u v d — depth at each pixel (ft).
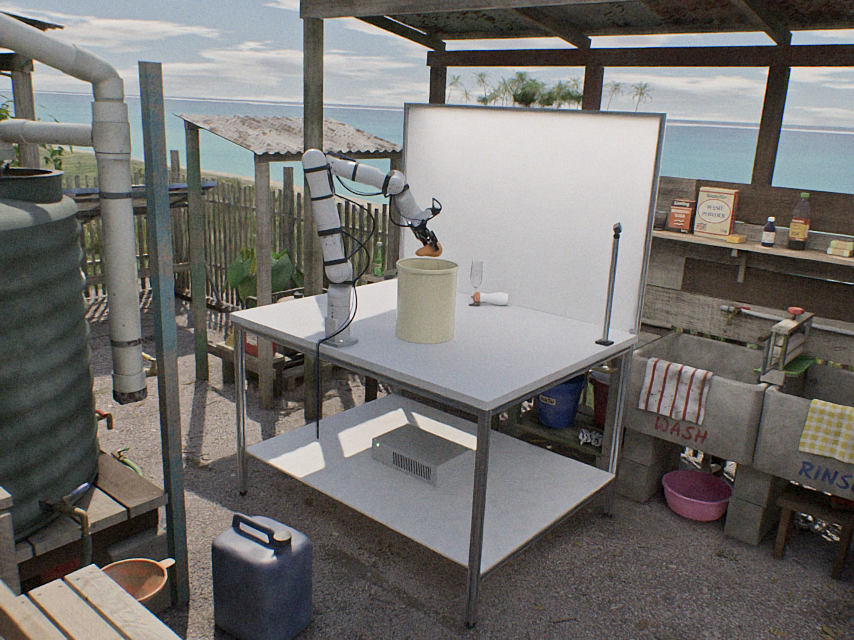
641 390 11.329
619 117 10.391
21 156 10.968
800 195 11.235
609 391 11.853
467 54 14.807
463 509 10.156
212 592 9.371
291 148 14.213
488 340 10.200
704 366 12.524
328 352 9.638
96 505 8.345
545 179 11.337
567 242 11.290
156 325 8.183
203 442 13.463
